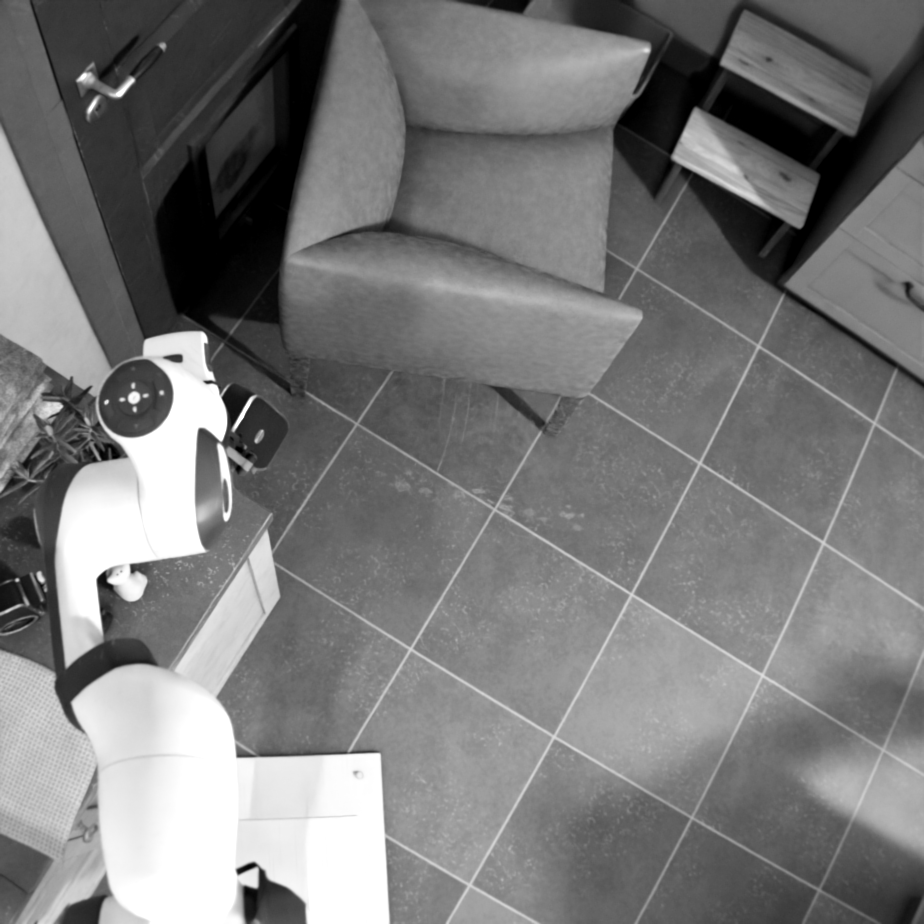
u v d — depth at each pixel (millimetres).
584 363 2085
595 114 2218
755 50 2465
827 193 2769
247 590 1829
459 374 2211
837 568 2580
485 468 2524
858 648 2527
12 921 1281
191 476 870
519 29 2046
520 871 2264
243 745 2262
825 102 2450
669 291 2738
